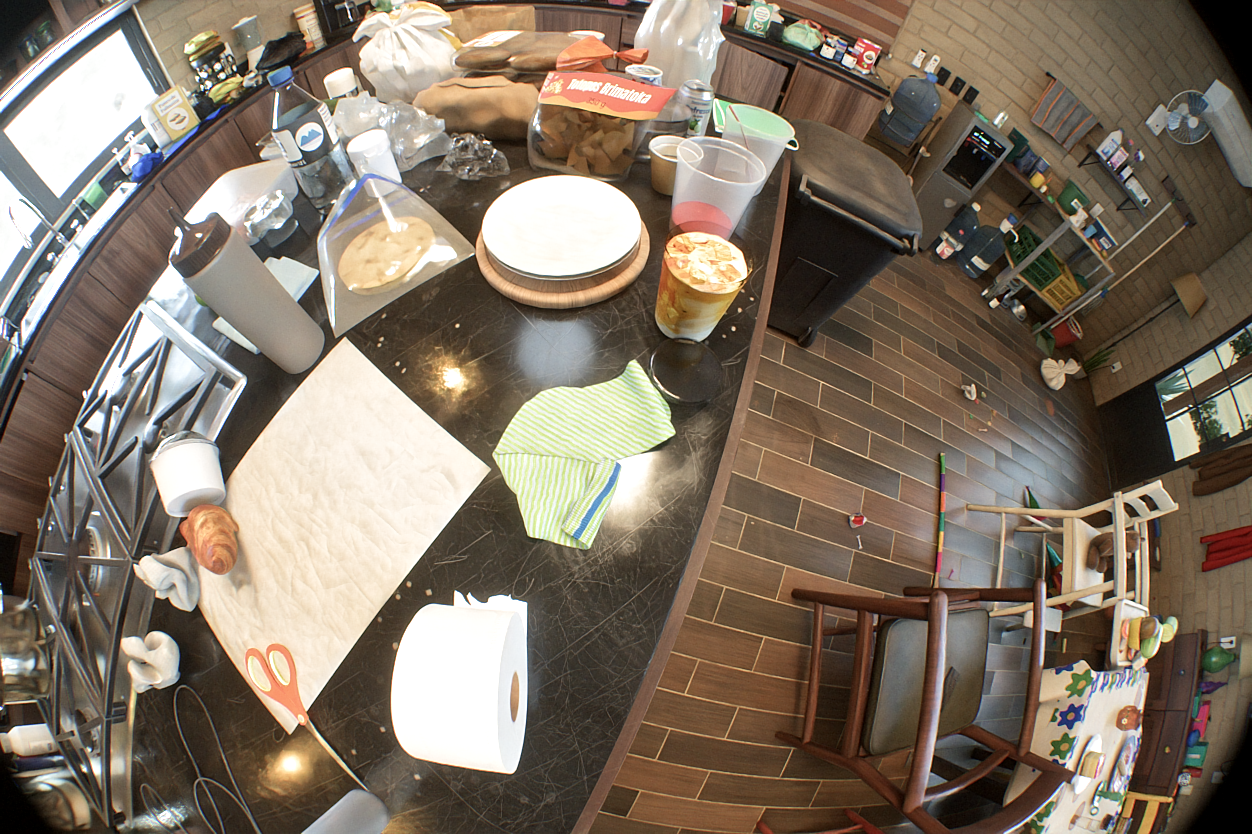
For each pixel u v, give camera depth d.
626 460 0.374
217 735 0.180
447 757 0.162
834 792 0.835
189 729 0.168
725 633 1.106
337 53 1.173
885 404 1.517
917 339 1.713
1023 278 1.705
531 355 0.410
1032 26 0.616
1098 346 1.850
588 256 0.422
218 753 0.169
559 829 0.217
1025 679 0.969
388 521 0.325
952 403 1.572
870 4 1.080
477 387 0.390
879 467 1.390
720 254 0.352
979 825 0.248
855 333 1.663
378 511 0.327
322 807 0.180
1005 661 1.025
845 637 1.107
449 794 0.221
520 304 0.436
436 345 0.406
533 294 0.420
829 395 1.502
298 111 0.351
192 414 0.292
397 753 0.231
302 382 0.371
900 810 0.382
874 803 0.792
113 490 0.256
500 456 0.350
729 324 0.451
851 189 0.862
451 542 0.326
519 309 0.433
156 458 0.220
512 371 0.401
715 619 1.124
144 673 0.145
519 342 0.416
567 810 0.228
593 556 0.335
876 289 1.821
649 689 0.309
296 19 1.052
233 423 0.338
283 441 0.340
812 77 1.334
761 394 1.471
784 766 0.899
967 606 0.786
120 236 0.611
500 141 0.586
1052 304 1.679
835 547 1.246
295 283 0.423
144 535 0.225
